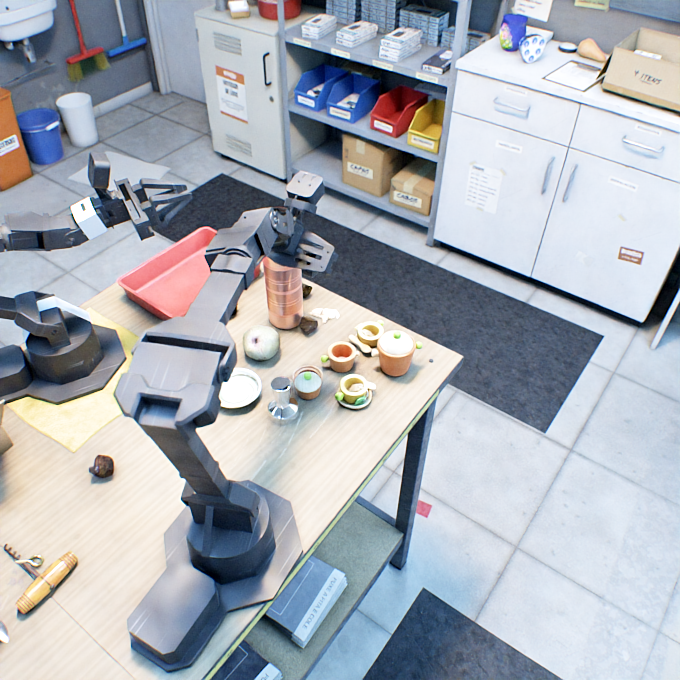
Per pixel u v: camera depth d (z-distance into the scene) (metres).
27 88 3.512
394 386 1.182
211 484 0.751
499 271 2.858
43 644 0.842
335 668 1.651
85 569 0.923
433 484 2.055
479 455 2.138
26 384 1.159
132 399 0.593
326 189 3.363
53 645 0.842
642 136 2.081
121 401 0.592
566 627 1.724
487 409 2.281
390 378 1.196
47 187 3.369
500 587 1.810
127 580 0.912
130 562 0.932
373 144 2.927
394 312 2.654
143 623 0.814
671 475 2.078
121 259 2.916
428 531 1.936
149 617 0.819
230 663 1.405
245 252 0.769
